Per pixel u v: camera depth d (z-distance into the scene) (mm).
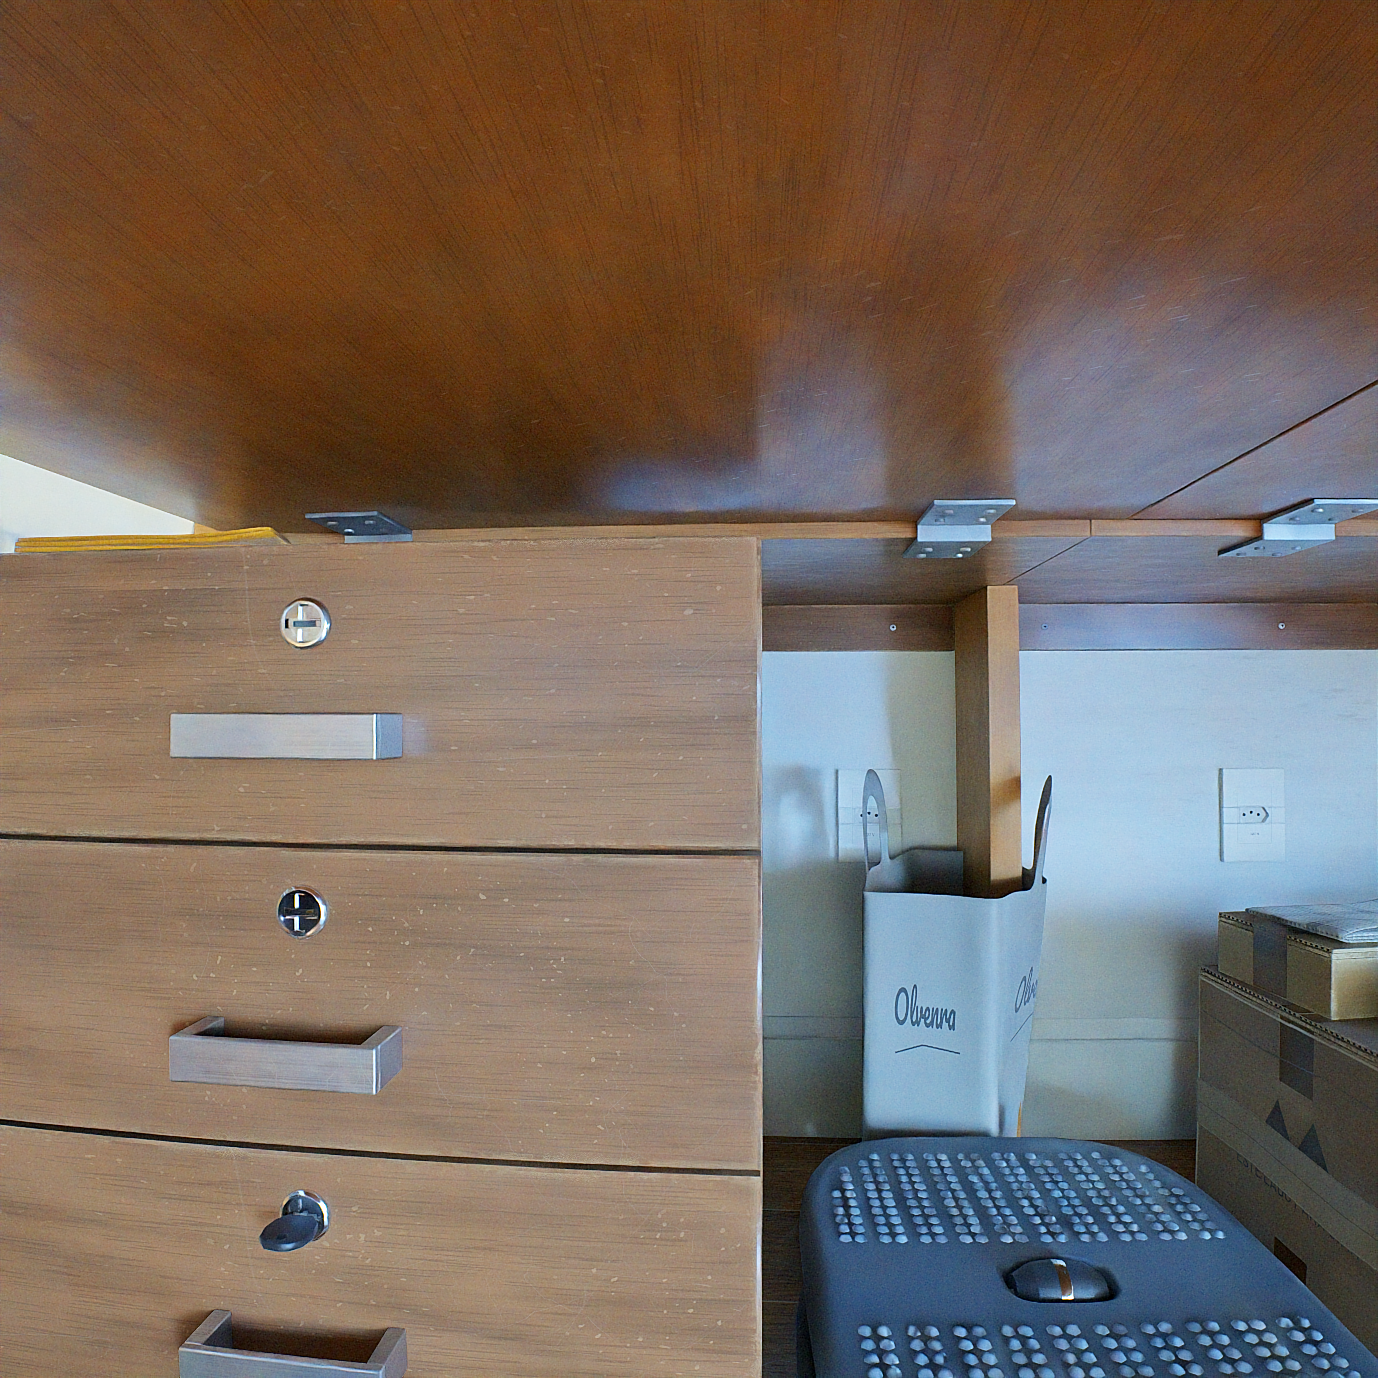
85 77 215
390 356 402
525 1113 401
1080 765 1177
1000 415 481
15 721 429
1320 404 451
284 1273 406
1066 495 653
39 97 221
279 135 243
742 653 403
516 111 236
